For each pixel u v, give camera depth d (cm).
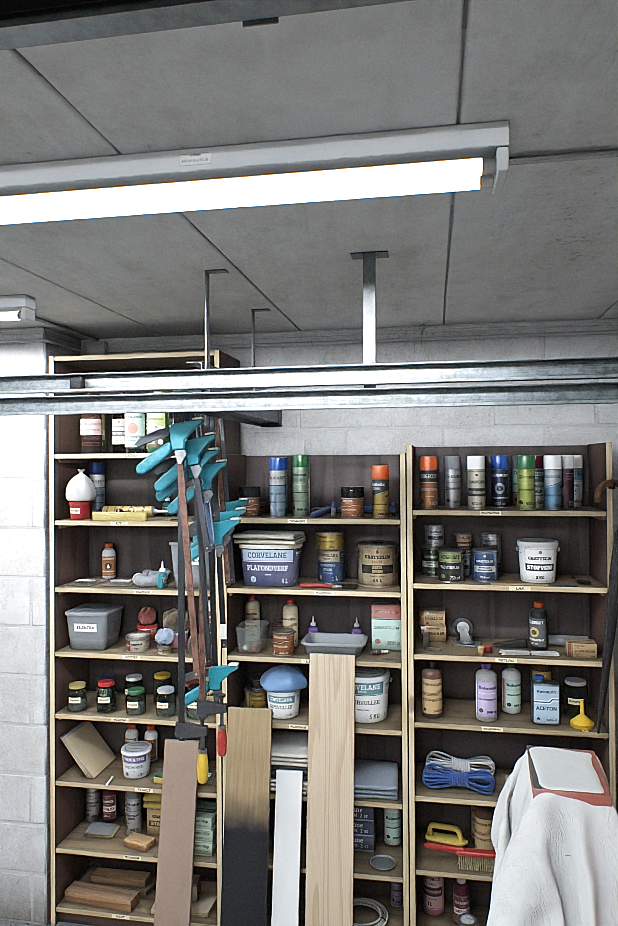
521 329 276.6
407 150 115.2
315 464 289.2
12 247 177.2
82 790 299.2
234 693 275.2
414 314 261.3
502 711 263.3
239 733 261.9
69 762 288.8
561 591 244.8
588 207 151.9
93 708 283.6
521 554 256.0
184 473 212.2
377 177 117.5
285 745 270.9
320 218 157.7
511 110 109.6
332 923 243.5
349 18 86.6
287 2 53.6
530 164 129.7
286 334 293.2
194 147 121.8
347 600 286.4
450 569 254.2
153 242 174.0
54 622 278.3
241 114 110.3
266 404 186.5
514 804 208.9
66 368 289.0
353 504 261.2
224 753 219.3
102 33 57.3
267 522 263.5
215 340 298.7
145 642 278.3
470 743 277.3
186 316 262.1
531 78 100.5
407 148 115.2
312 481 289.4
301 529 290.0
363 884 284.3
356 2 53.7
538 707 250.1
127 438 279.2
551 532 272.6
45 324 275.3
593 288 223.6
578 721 246.5
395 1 53.6
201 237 170.5
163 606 300.3
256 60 95.5
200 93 104.0
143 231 165.7
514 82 101.5
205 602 211.5
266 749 259.2
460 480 267.0
